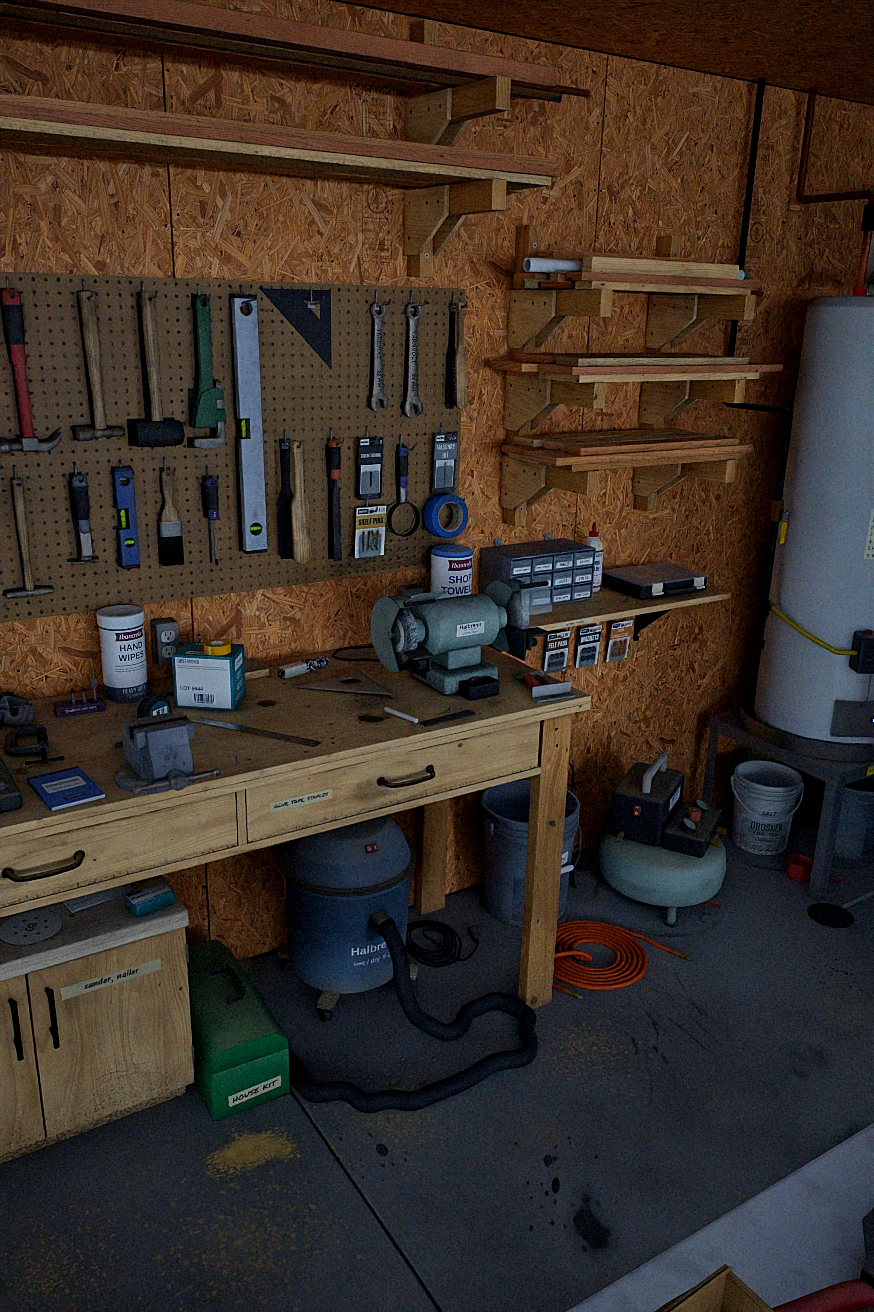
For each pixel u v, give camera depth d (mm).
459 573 2771
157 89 2171
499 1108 2421
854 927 3175
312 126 2366
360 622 2820
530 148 2684
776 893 3351
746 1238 1227
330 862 2577
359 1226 2101
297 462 2470
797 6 2279
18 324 2102
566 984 2873
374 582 2808
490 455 2893
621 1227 2114
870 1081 2535
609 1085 2501
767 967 2969
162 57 2164
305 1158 2265
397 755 2272
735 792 3576
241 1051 2339
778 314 3342
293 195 2388
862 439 2989
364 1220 2115
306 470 2577
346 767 2207
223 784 2024
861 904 3300
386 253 2553
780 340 3381
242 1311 1918
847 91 3119
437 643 2445
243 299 2341
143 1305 1925
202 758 2104
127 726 1923
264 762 2093
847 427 3003
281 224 2392
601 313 2506
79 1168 2225
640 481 3176
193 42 1972
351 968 2657
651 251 2992
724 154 3034
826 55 2699
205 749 2147
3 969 1993
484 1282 1987
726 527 3498
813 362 3065
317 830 2214
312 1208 2140
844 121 3254
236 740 2195
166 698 2418
